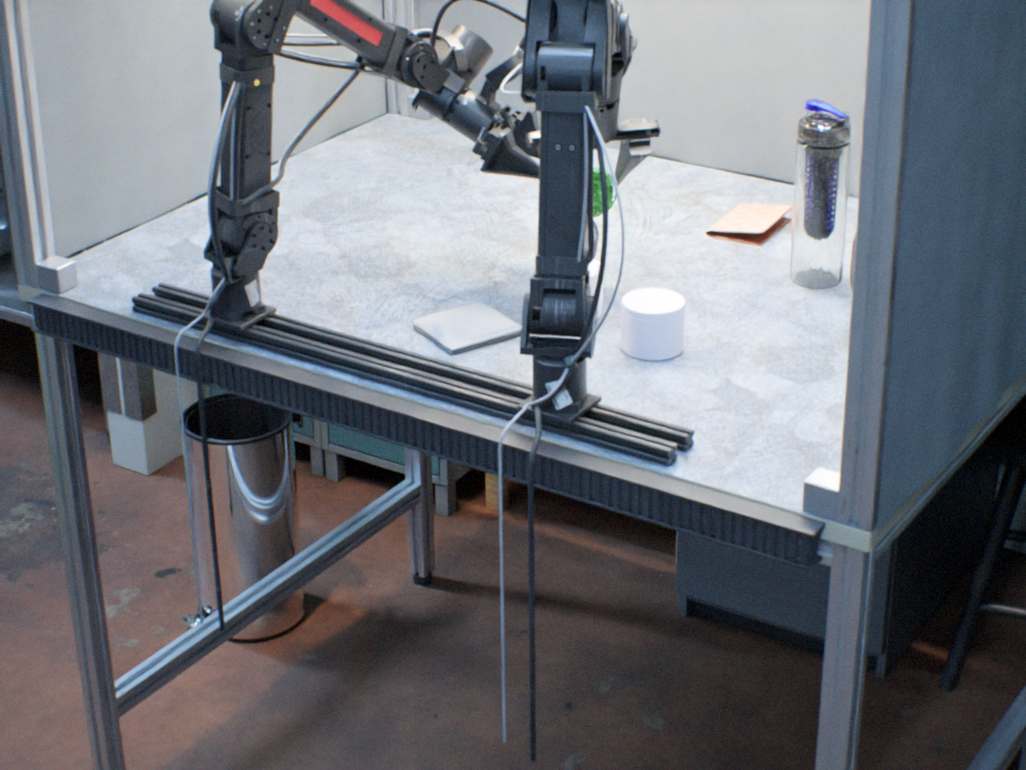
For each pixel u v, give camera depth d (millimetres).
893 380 1895
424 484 3493
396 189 2887
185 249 2683
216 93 2849
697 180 2906
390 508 3415
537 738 3152
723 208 2798
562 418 2145
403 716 3212
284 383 2320
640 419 2156
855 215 2767
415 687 3288
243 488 3283
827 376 2292
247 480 3278
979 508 3569
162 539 3745
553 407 2154
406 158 3012
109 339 2477
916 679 3284
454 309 2452
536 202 2829
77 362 4480
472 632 3439
